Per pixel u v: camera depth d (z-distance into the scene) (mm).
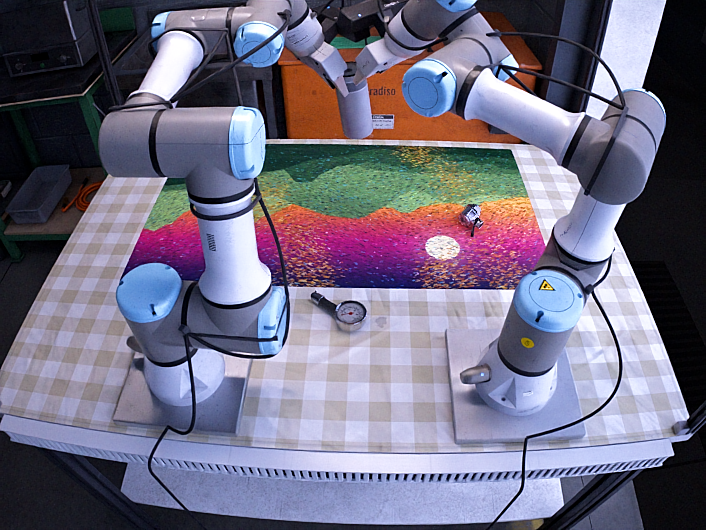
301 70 1458
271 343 609
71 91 1498
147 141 479
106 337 829
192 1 1811
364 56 688
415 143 1246
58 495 1371
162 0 1804
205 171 490
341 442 695
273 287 637
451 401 732
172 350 654
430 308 869
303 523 1351
